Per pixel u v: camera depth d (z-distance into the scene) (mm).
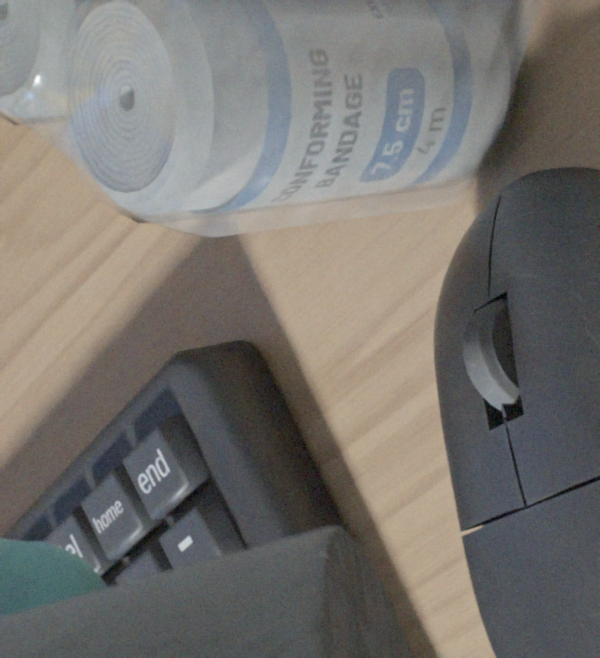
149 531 363
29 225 421
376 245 327
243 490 340
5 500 449
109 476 364
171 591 52
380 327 329
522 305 260
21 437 438
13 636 53
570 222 258
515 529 259
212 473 347
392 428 331
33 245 421
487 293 269
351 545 56
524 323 259
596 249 254
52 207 412
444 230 312
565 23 284
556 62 287
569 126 286
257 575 51
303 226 342
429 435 323
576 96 284
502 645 269
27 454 437
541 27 288
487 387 261
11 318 434
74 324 412
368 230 328
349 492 343
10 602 131
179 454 347
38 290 422
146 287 387
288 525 335
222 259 364
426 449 324
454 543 322
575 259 255
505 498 260
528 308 259
